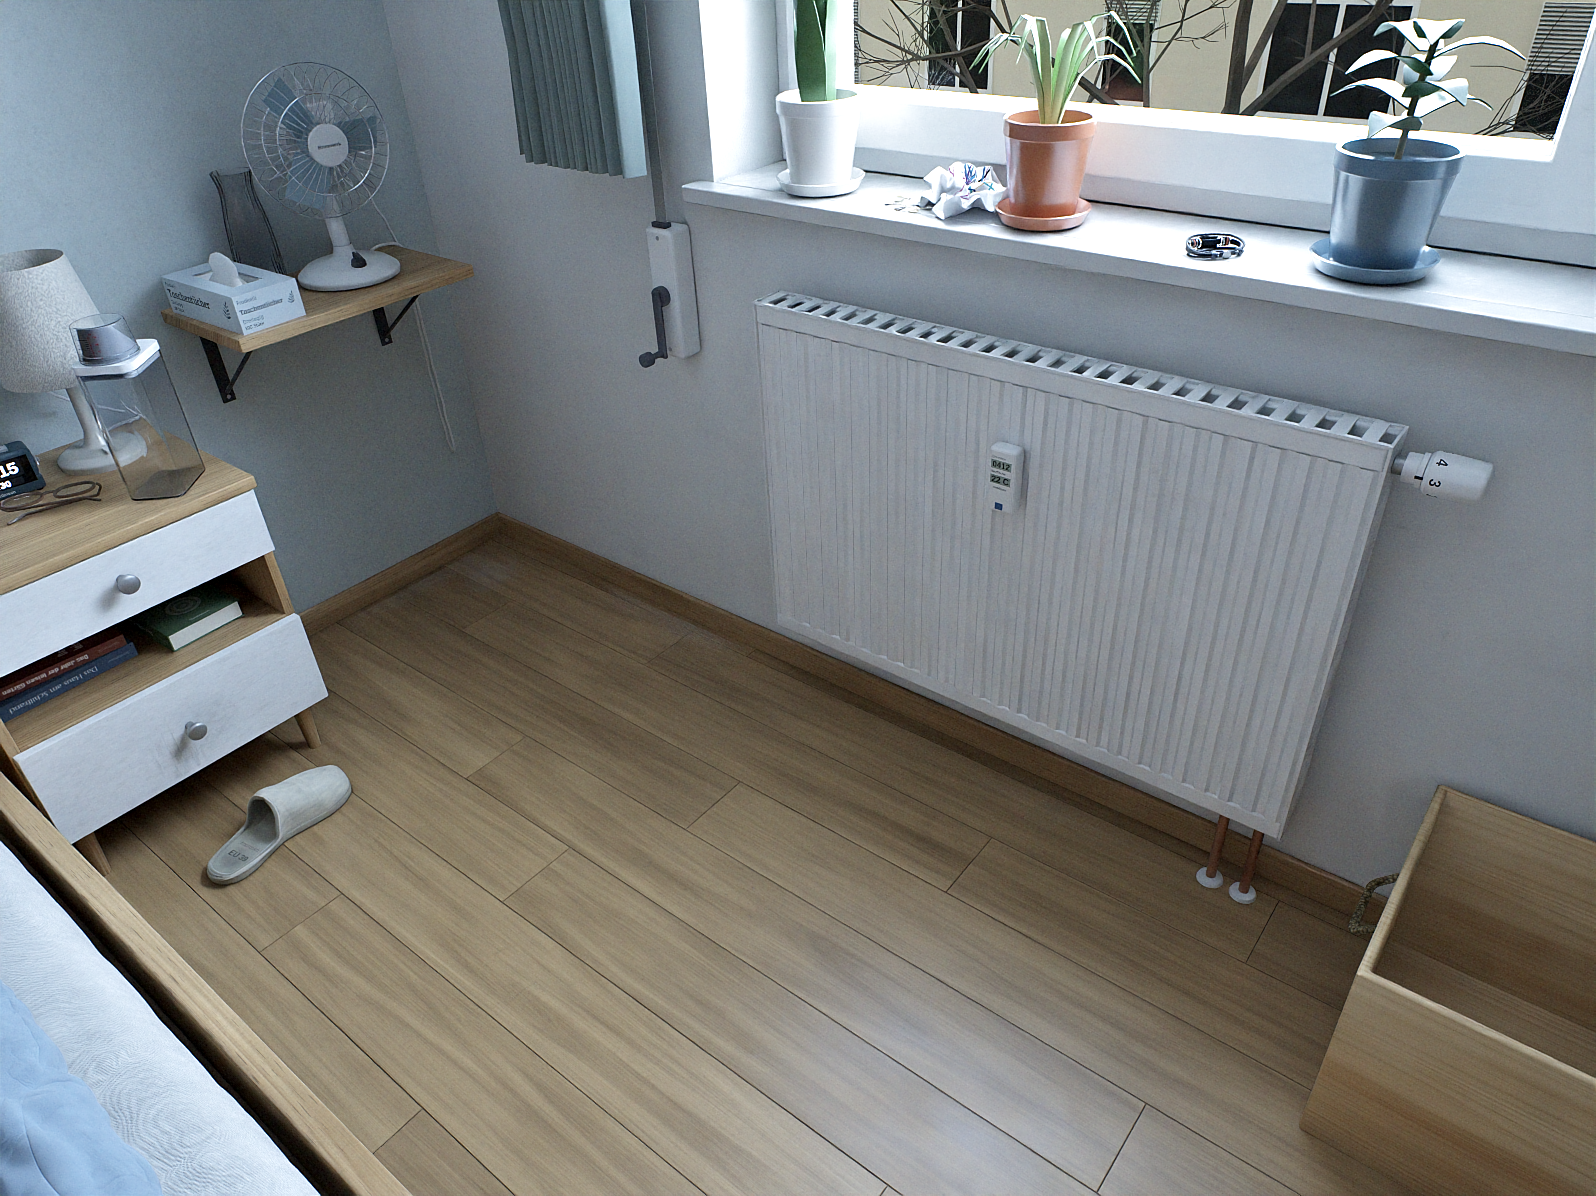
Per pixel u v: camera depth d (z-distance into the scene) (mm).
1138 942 1572
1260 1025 1453
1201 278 1263
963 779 1865
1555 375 1127
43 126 1668
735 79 1679
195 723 1724
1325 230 1353
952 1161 1319
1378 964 1509
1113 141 1443
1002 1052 1437
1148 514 1397
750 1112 1383
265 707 1840
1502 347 1145
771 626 2153
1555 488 1176
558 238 2011
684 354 1875
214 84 1835
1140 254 1314
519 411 2357
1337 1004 1474
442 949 1615
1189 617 1431
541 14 1591
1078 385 1375
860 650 1877
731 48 1652
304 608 2287
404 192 2165
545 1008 1523
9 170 1652
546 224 2014
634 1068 1440
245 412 2055
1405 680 1383
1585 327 1063
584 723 2032
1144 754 1593
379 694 2131
